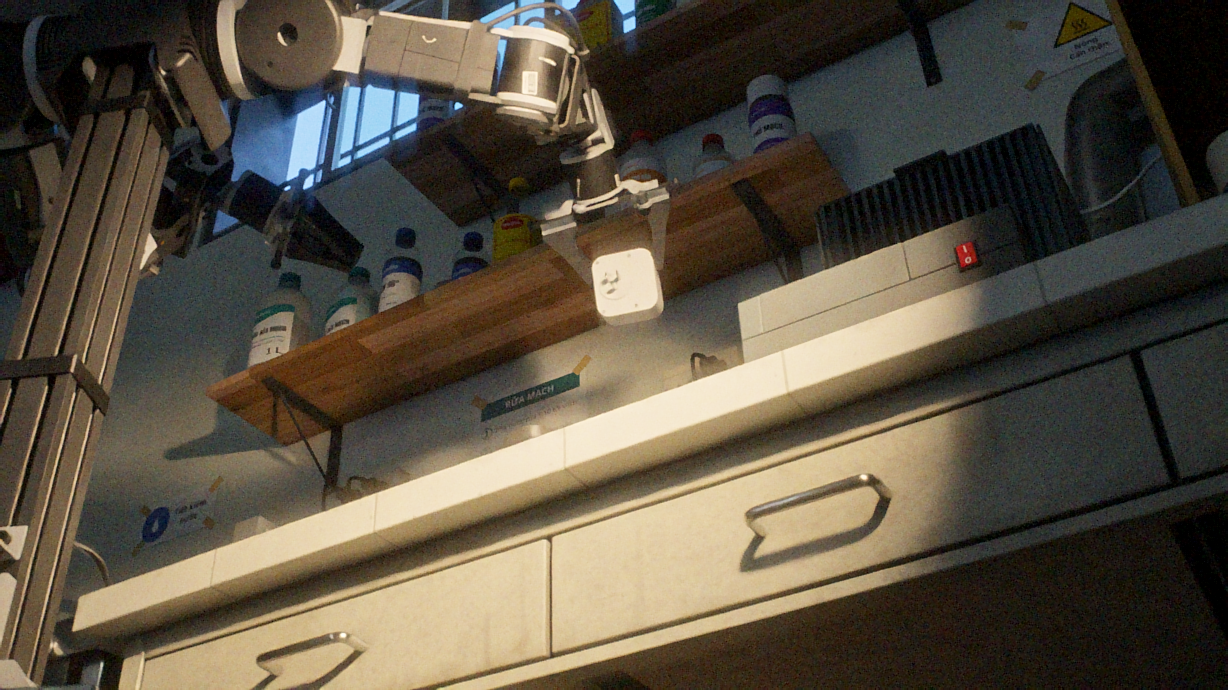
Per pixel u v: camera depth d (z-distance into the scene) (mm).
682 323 1921
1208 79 1332
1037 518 859
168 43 1141
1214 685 1147
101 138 1113
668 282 1925
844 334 970
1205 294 873
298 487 2196
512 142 2159
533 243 2046
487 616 1068
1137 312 894
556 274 1903
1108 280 874
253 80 1213
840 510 943
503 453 1095
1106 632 1037
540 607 1043
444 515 1109
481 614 1072
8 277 3212
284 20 1161
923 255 1019
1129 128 1595
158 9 1173
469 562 1115
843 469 959
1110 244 888
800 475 977
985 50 1882
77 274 1021
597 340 1997
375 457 2130
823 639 1027
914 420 950
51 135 1247
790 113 1845
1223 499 810
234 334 2543
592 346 1996
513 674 1025
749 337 1071
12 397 961
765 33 1984
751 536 972
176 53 1131
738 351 1798
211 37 1166
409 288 2079
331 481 2150
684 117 2123
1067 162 1592
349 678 1113
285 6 1159
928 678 1103
